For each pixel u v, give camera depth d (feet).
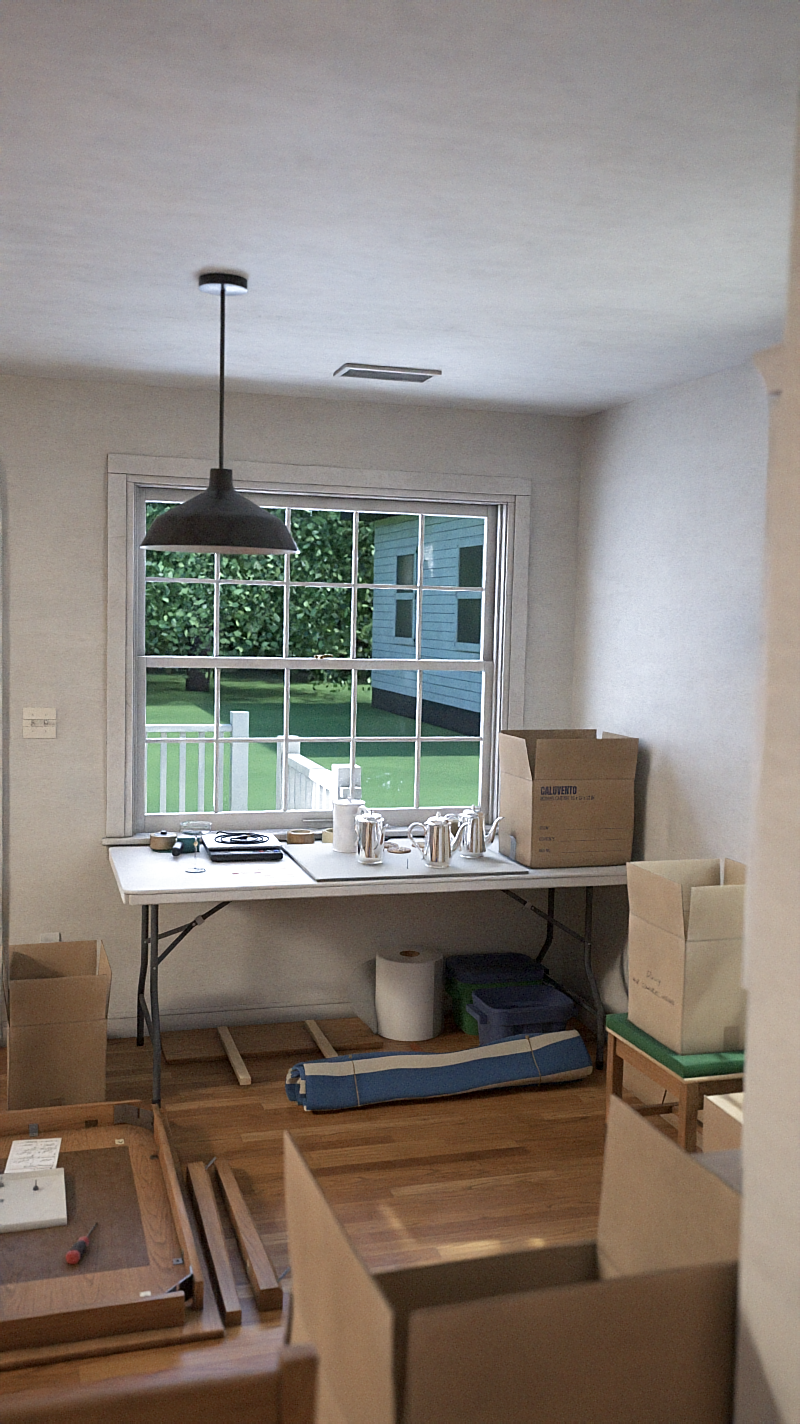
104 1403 3.797
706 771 13.518
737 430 12.948
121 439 14.899
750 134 6.865
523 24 5.654
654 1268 5.536
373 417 15.734
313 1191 4.985
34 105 6.708
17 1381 8.688
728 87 6.274
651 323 11.222
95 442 14.819
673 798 14.204
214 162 7.461
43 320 11.704
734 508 12.996
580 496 16.582
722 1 5.422
